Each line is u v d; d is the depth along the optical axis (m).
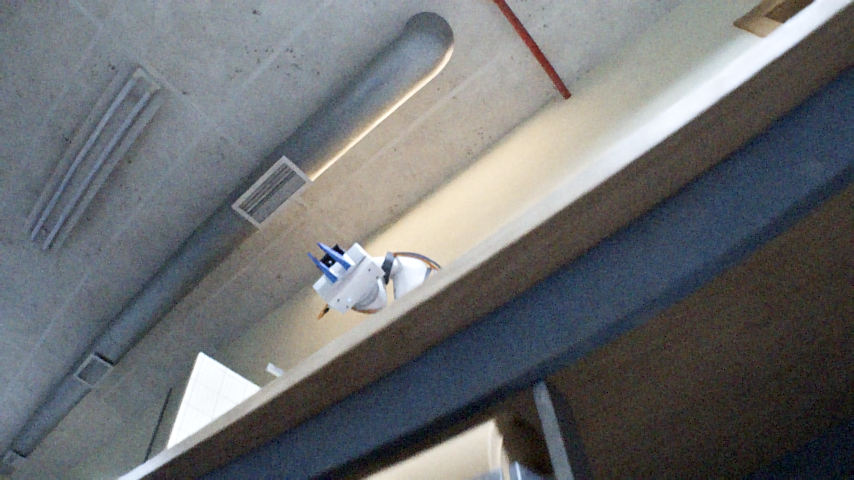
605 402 0.464
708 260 0.266
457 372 0.357
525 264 0.350
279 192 1.894
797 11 1.289
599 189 0.314
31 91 1.790
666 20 1.723
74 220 2.118
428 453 0.307
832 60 0.258
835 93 0.258
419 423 0.350
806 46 0.253
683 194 0.310
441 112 1.982
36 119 1.869
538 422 0.477
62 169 1.962
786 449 0.599
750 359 0.444
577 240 0.339
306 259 2.406
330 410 0.437
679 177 0.311
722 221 0.274
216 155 2.045
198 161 2.057
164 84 1.837
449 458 0.282
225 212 1.984
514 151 1.908
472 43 1.815
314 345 2.034
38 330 2.666
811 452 0.580
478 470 0.259
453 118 2.000
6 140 1.911
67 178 1.959
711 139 0.294
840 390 0.513
